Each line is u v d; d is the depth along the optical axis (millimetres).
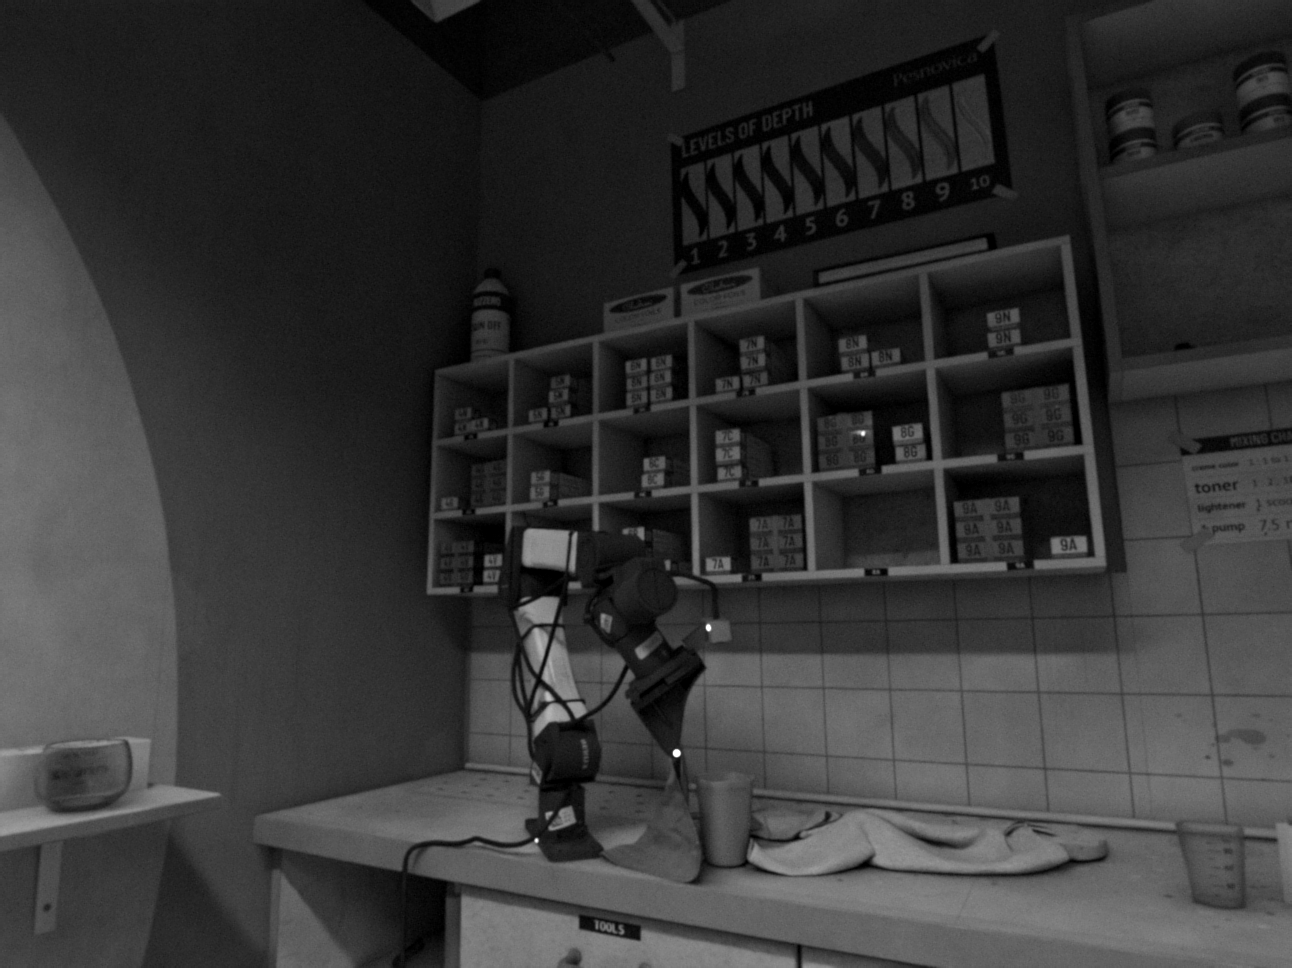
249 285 1333
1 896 949
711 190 1584
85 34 1129
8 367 1011
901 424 1333
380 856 1096
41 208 1061
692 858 914
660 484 1347
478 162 1906
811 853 963
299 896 1263
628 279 1652
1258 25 1120
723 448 1302
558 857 977
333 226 1502
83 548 1071
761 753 1362
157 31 1226
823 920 805
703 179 1597
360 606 1476
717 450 1307
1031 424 1090
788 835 1048
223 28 1330
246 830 1237
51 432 1049
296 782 1323
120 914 1064
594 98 1769
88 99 1127
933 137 1382
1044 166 1288
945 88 1384
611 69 1758
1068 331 1230
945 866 900
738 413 1390
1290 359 991
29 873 977
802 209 1483
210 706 1206
